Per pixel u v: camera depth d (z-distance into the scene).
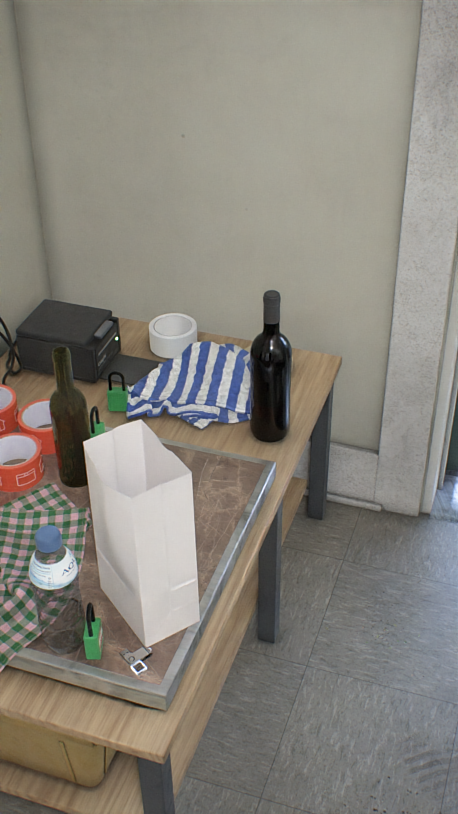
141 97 1.948
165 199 2.064
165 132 1.975
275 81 1.841
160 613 1.357
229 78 1.866
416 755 1.811
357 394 2.191
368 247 1.976
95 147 2.047
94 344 1.986
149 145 2.003
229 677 1.956
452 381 2.173
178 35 1.850
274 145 1.915
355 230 1.964
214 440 1.865
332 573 2.176
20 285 2.160
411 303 1.994
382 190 1.896
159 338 2.062
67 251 2.224
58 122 2.041
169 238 2.116
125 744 1.345
